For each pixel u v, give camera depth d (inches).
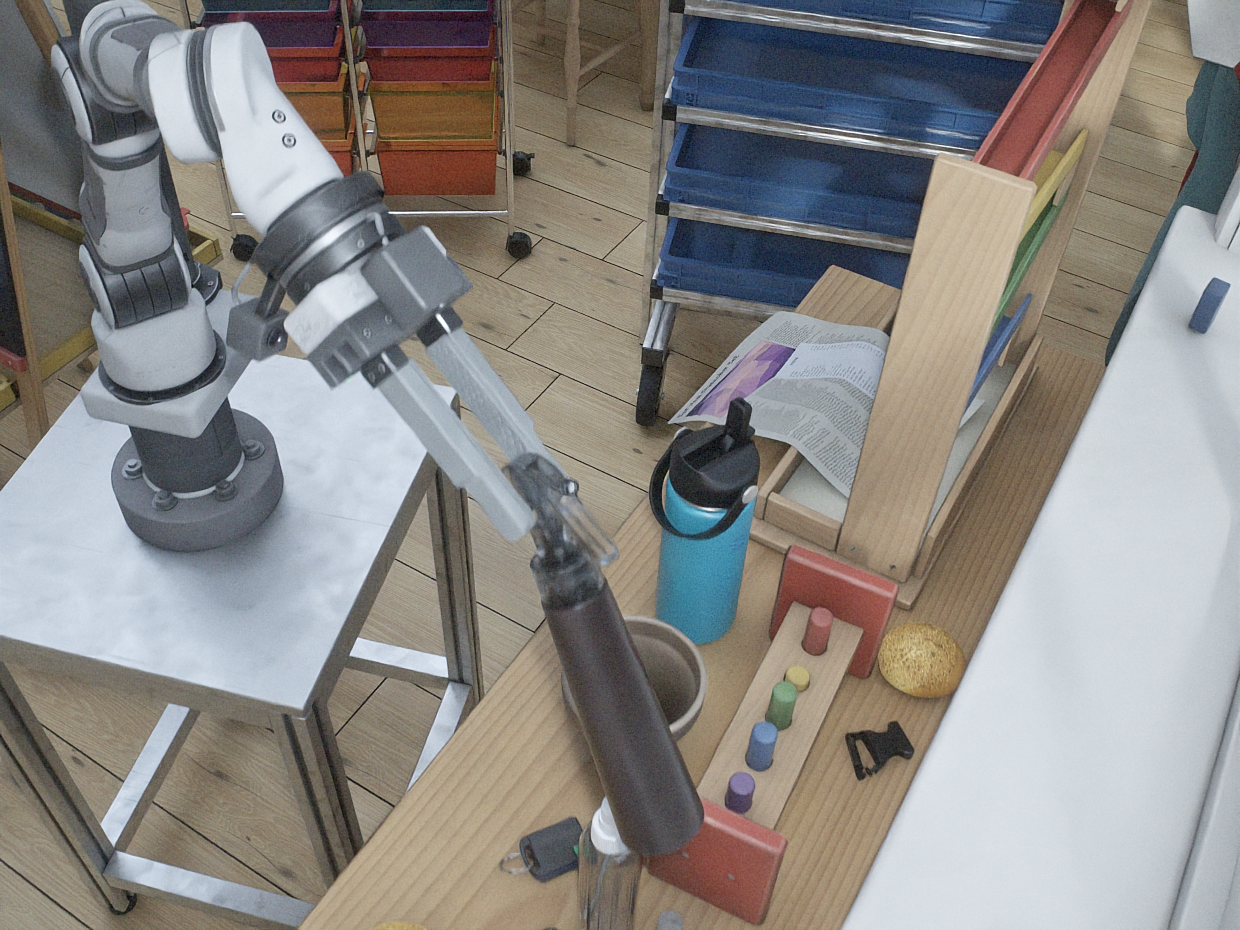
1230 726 30.60
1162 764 30.06
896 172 84.96
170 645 44.44
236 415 50.55
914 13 68.83
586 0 144.52
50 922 64.17
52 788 54.72
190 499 47.16
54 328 71.06
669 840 25.41
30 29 57.67
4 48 62.22
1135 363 41.06
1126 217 115.89
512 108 111.86
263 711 43.69
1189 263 45.36
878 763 38.47
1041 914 27.21
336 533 48.54
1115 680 31.83
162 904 65.21
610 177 117.23
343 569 47.26
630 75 131.72
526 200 113.97
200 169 116.10
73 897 65.23
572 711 35.48
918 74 80.29
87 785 70.04
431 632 78.78
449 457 22.27
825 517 43.84
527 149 120.31
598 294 104.28
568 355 98.50
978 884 27.69
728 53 81.30
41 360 67.15
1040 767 29.91
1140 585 34.15
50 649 44.16
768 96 74.56
